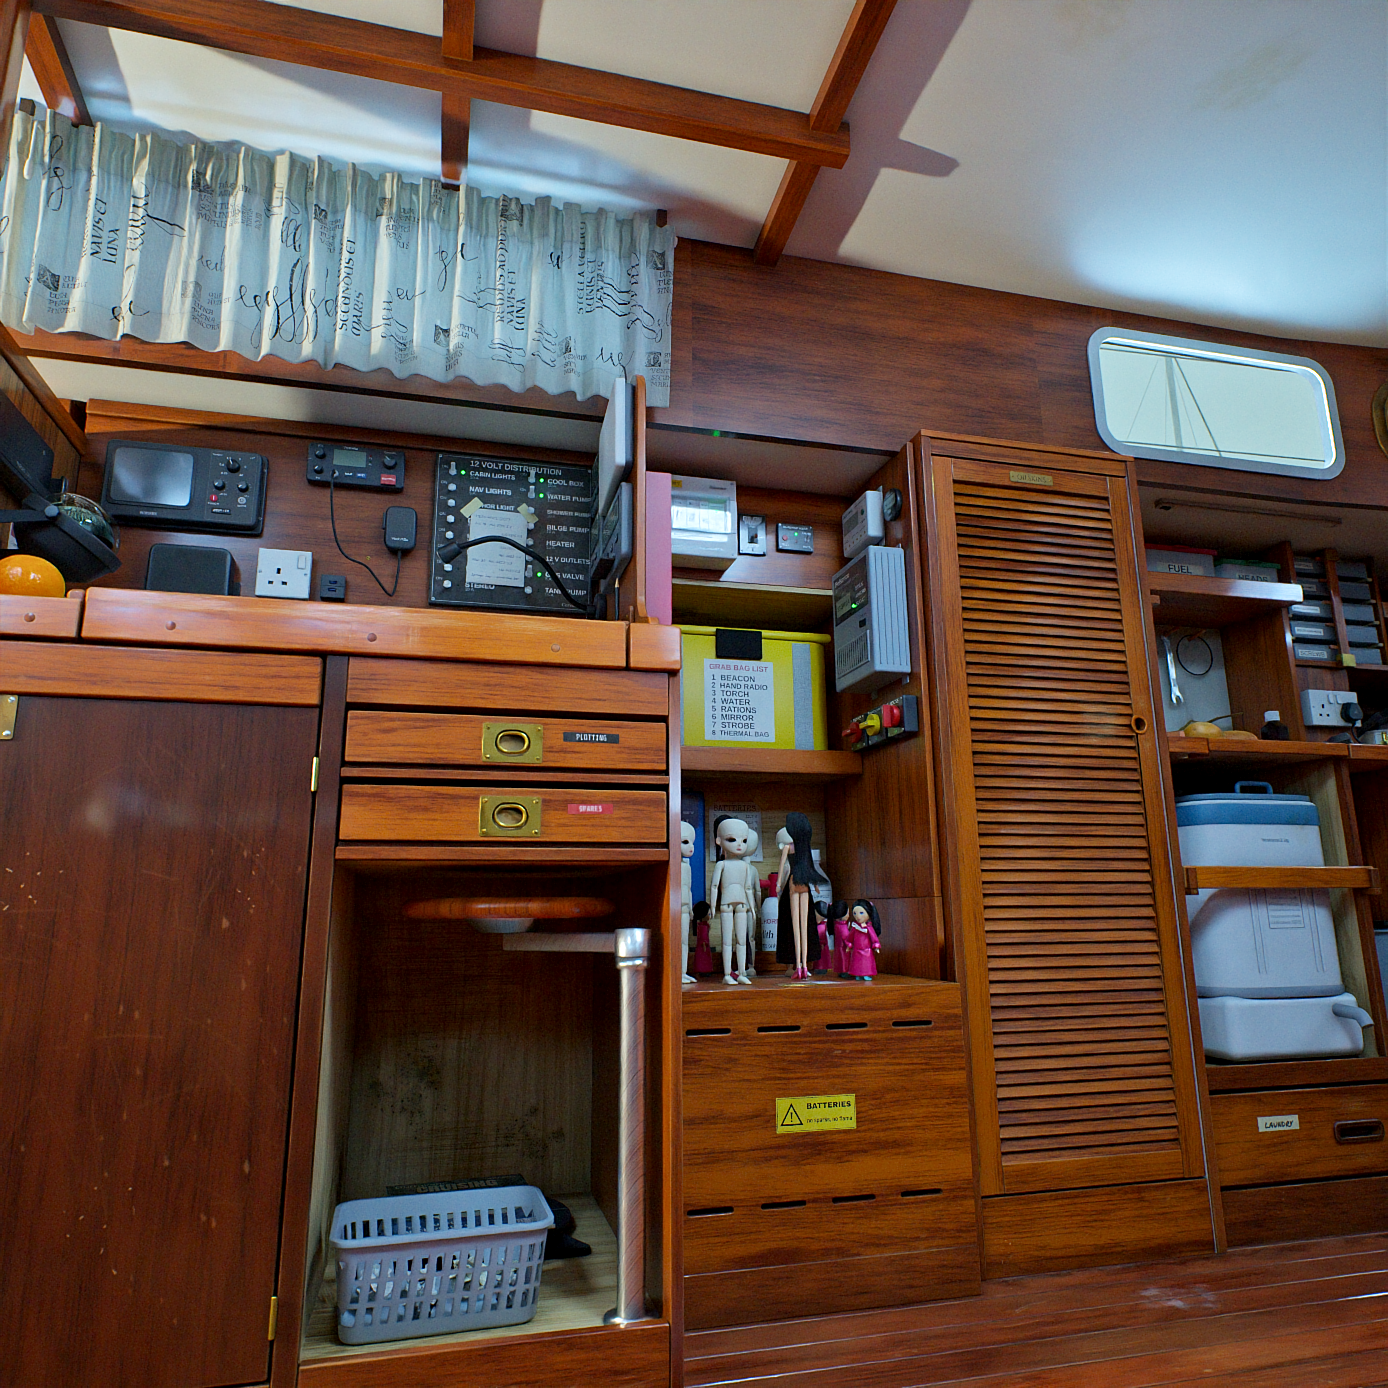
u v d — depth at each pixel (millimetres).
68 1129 979
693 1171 1427
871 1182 1489
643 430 1556
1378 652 2476
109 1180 979
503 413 1774
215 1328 974
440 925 1671
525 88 1513
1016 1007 1677
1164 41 1538
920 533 1847
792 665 2059
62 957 1010
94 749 1059
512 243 1713
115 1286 961
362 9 1449
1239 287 2082
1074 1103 1660
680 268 1873
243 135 1643
